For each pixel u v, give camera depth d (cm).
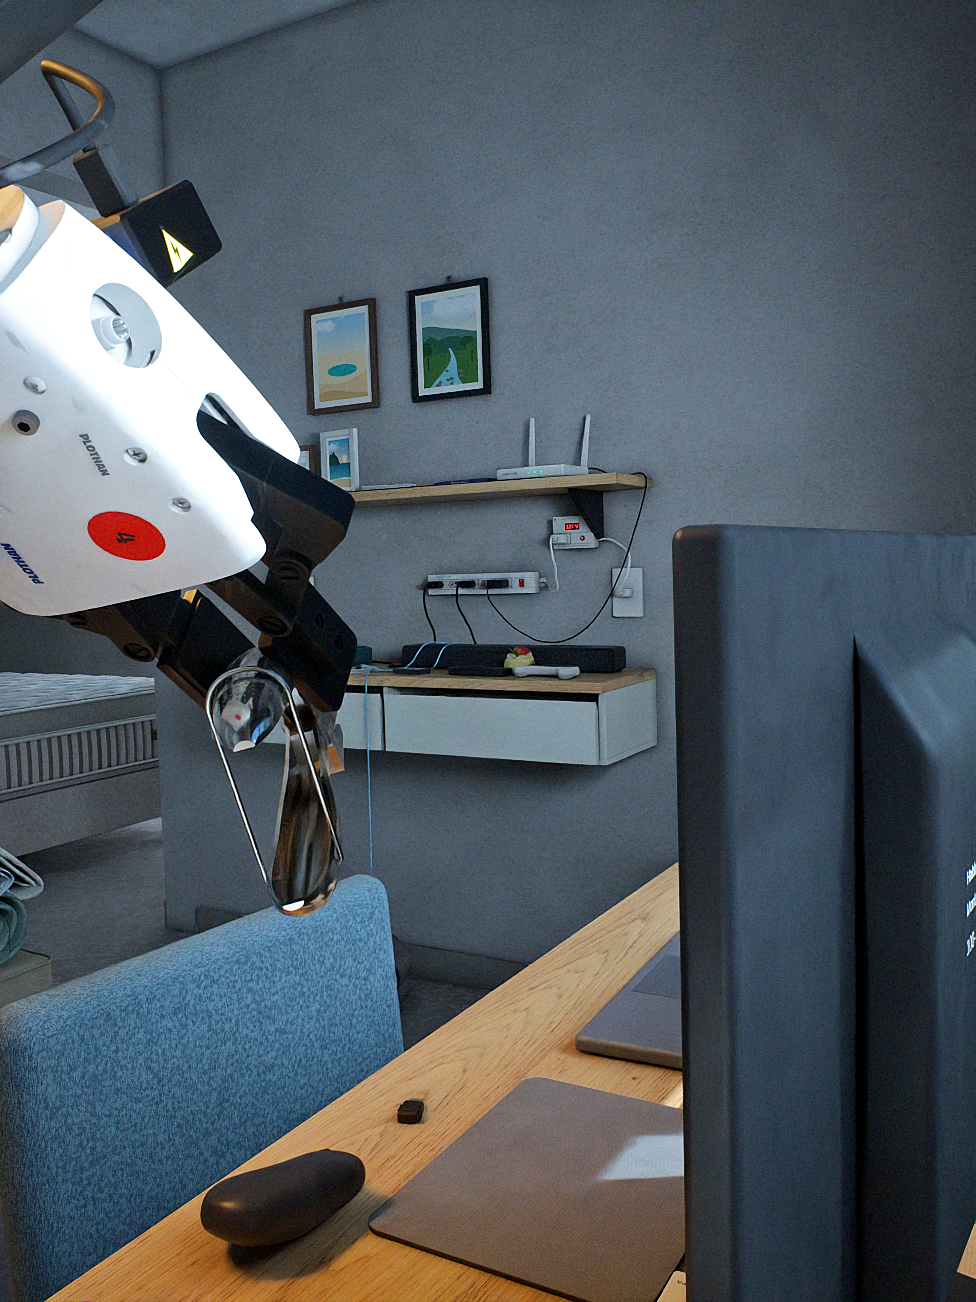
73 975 324.6
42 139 303.9
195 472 28.1
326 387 316.8
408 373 303.5
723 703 26.1
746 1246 27.3
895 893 34.0
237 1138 85.5
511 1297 62.0
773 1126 28.8
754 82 251.0
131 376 26.6
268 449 30.2
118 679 515.9
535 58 277.4
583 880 288.7
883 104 237.7
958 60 229.7
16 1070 71.6
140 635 35.2
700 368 262.6
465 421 295.7
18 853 418.9
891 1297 35.0
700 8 255.7
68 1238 73.0
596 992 106.4
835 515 249.6
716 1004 26.8
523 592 287.2
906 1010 34.1
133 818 467.9
